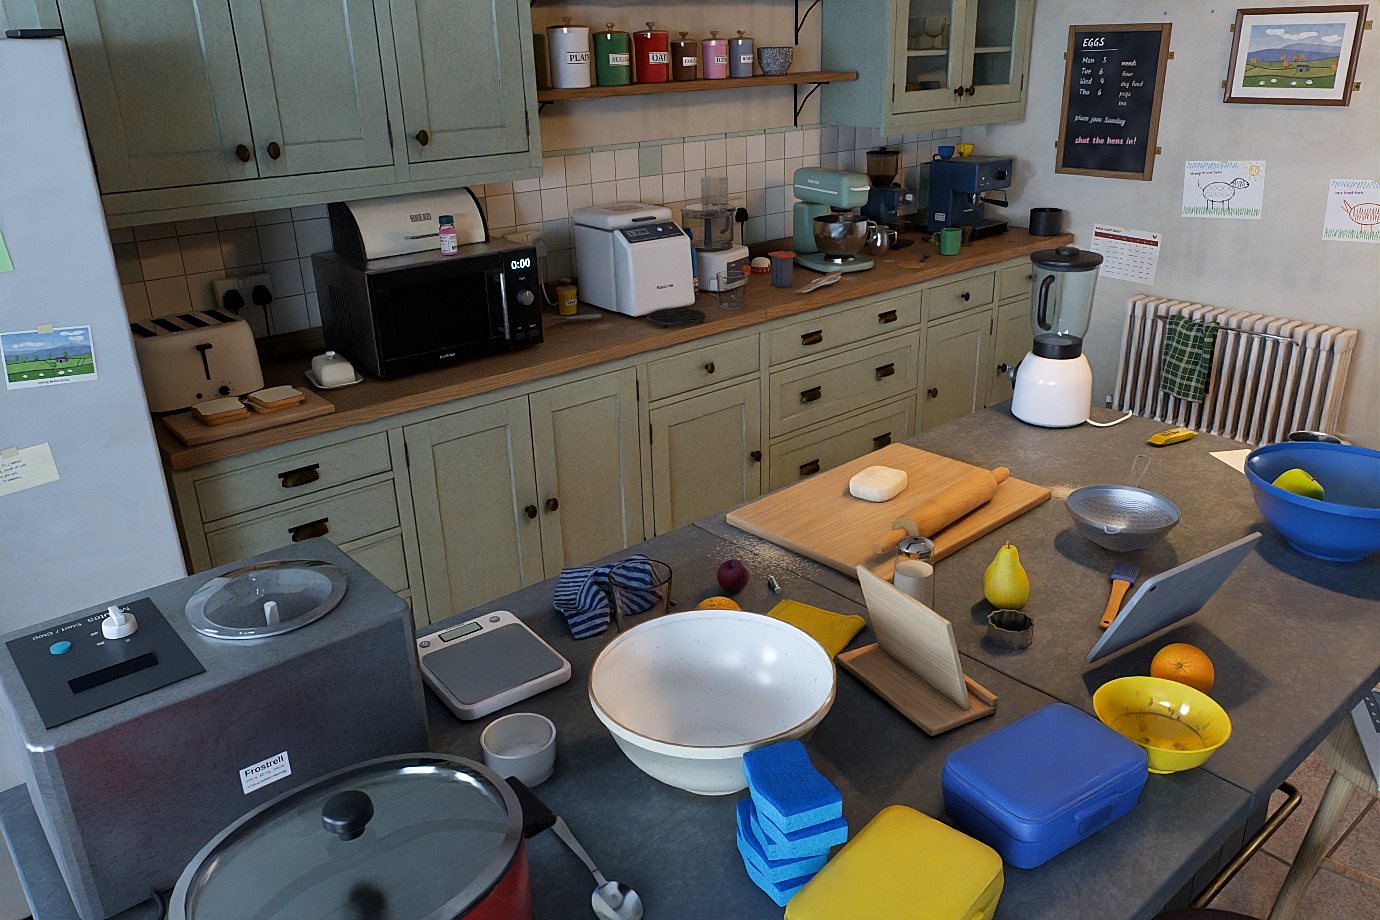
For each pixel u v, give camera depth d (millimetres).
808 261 3922
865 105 3993
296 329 3034
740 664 1364
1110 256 4399
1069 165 4420
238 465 2445
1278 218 3869
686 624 1367
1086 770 1141
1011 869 1110
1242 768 1251
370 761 1012
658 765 1150
